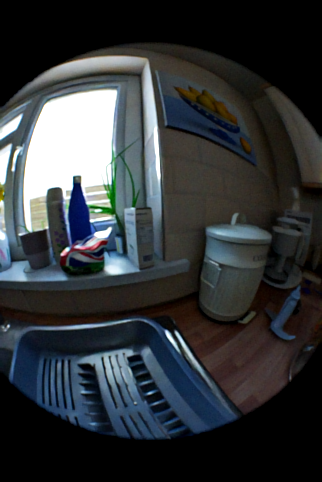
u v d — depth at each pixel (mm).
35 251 243
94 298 281
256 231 182
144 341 208
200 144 266
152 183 320
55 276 231
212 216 329
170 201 282
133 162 373
